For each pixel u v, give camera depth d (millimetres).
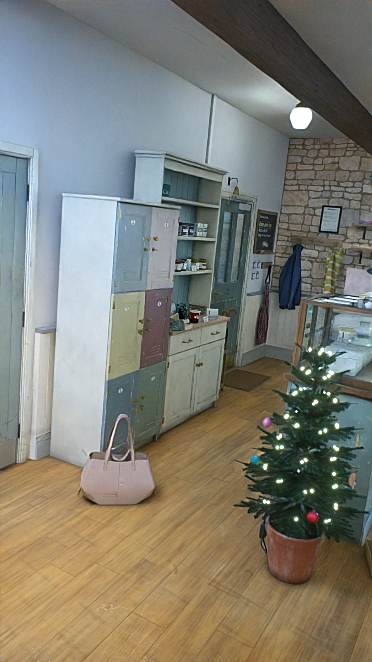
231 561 2909
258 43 2984
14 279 3455
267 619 2510
